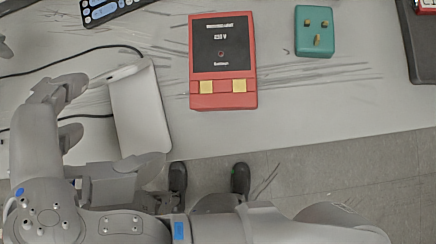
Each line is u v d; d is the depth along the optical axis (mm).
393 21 404
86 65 498
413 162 1147
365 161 1193
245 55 407
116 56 488
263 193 1274
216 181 1312
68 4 509
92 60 496
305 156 1243
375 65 411
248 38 406
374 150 1185
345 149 1211
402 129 402
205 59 417
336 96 423
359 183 1196
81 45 501
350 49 419
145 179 282
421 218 1132
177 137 467
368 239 184
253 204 200
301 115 433
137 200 816
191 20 422
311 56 420
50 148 225
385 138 1176
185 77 466
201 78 418
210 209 667
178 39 469
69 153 502
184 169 1320
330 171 1222
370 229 189
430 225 1121
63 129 339
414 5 379
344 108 421
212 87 416
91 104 495
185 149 464
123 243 177
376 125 411
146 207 890
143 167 273
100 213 198
